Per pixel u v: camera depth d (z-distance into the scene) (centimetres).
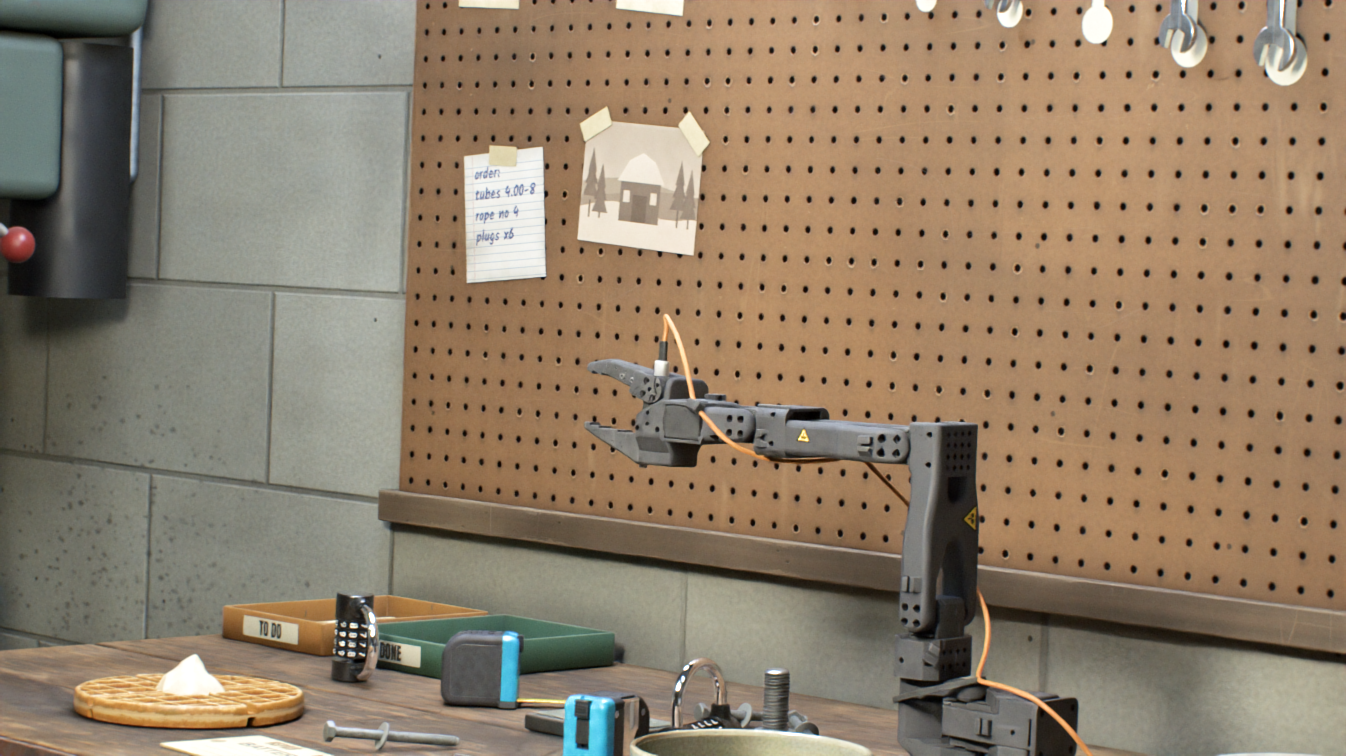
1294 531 233.1
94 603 346.2
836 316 265.7
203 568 331.9
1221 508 237.8
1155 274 242.1
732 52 274.3
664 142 280.2
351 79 314.3
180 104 334.8
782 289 270.1
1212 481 238.4
